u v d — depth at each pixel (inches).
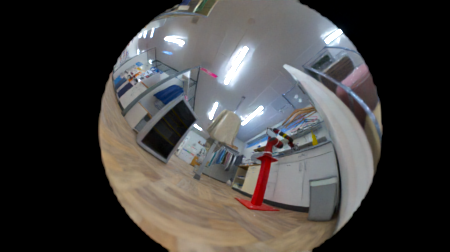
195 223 5.29
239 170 93.08
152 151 22.79
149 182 7.09
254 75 75.68
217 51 62.67
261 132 144.52
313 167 27.22
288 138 53.52
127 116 22.41
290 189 30.28
